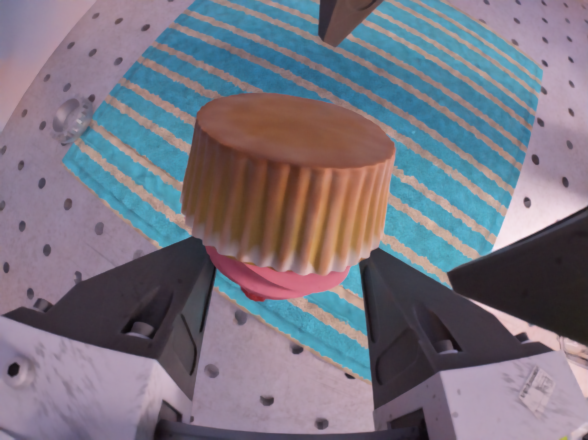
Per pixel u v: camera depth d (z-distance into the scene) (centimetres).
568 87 24.0
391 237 20.7
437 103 22.7
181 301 6.0
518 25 25.5
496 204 21.0
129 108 22.9
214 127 5.9
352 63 23.4
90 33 25.5
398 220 20.9
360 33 24.1
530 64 23.9
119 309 5.3
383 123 22.3
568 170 22.1
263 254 6.1
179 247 8.5
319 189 5.3
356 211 6.1
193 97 22.9
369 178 5.7
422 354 5.3
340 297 19.9
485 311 6.7
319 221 5.7
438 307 6.9
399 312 6.7
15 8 17.8
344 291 20.0
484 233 20.6
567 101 23.6
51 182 22.2
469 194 21.2
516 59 24.0
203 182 6.0
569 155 22.4
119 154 22.1
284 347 19.7
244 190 5.6
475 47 24.1
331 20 6.1
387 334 7.2
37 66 24.2
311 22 24.4
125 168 21.9
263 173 5.3
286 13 24.6
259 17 24.6
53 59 25.1
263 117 6.9
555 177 21.9
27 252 21.0
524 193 21.6
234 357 19.6
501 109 22.7
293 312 19.8
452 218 20.9
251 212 5.7
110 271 6.6
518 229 21.0
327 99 22.7
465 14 25.0
